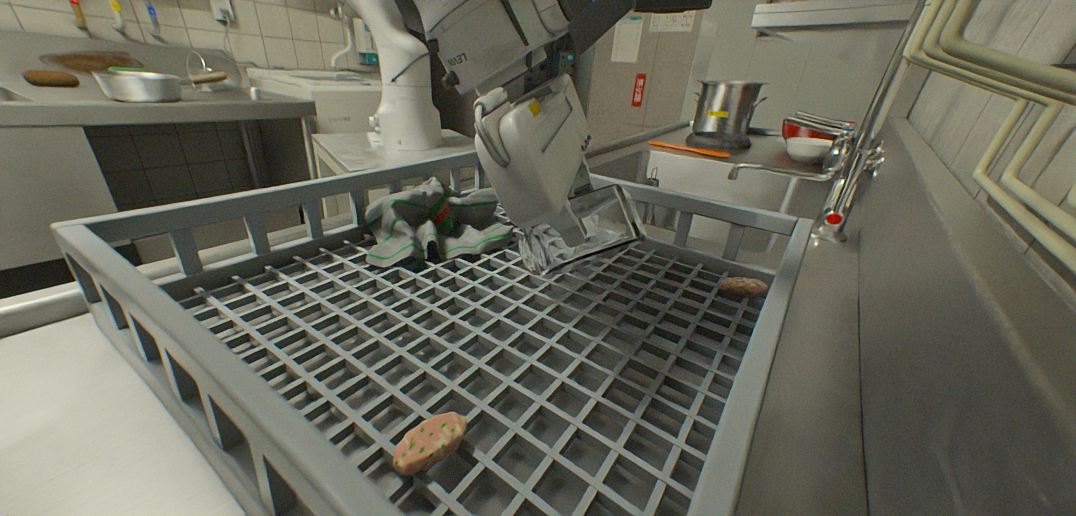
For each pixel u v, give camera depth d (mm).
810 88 2463
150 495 258
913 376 265
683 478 277
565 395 336
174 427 299
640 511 240
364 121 2118
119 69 1757
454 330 406
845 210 636
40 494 261
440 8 283
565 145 337
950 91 672
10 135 1219
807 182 1018
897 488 240
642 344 383
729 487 166
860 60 1003
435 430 260
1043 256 260
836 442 315
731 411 200
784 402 346
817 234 681
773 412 335
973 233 299
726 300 487
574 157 348
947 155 533
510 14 280
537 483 253
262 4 2165
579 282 483
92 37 1778
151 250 1609
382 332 398
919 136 715
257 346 363
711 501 160
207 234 1728
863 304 474
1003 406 173
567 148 339
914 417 245
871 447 298
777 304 293
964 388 204
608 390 330
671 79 3020
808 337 431
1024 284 232
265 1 2171
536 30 293
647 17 3000
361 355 355
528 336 382
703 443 303
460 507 236
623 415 301
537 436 299
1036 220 249
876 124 617
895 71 592
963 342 219
